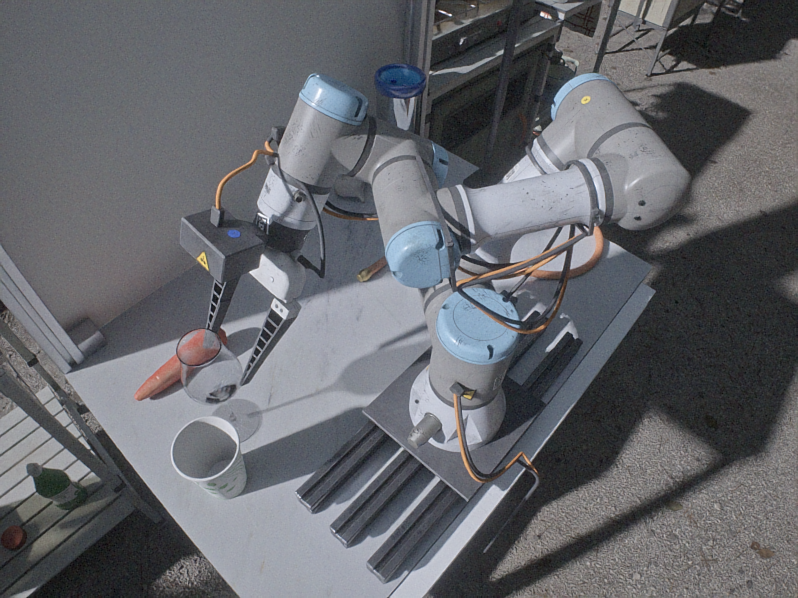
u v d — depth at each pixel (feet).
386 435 2.268
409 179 1.517
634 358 5.907
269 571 1.956
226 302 1.978
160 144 2.328
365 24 2.887
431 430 2.063
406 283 1.477
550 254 1.514
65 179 2.057
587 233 1.519
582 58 10.645
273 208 1.626
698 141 8.891
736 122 9.437
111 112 2.056
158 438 2.274
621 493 4.903
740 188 8.094
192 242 1.520
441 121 4.876
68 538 3.885
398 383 2.380
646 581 4.387
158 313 2.708
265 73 2.560
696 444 5.248
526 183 1.476
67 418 4.510
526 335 2.610
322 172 1.577
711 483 4.980
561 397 2.515
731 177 8.269
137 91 2.094
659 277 6.733
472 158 5.811
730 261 6.999
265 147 1.624
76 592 4.092
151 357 2.537
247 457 2.245
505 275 1.514
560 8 5.434
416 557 2.019
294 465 2.235
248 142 2.735
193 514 2.075
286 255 1.725
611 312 2.850
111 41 1.888
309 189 1.598
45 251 2.157
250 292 2.826
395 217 1.451
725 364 5.901
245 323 2.695
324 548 2.024
